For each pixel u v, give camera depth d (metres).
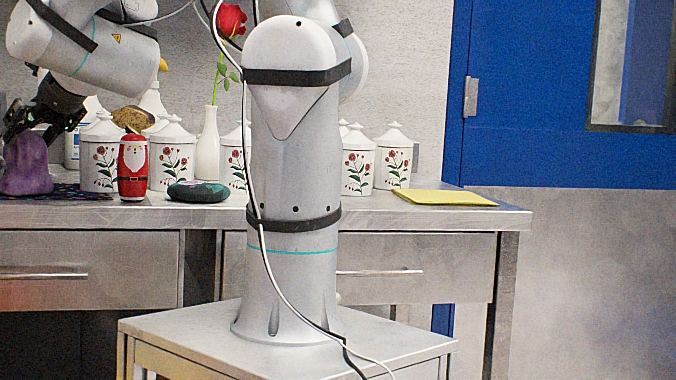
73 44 1.325
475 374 2.601
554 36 2.527
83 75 1.366
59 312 2.259
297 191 1.193
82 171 1.713
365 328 1.307
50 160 2.133
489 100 2.499
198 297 2.350
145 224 1.590
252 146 1.226
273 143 1.192
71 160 2.035
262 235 1.187
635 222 2.678
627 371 2.741
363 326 1.316
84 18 1.317
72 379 2.290
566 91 2.560
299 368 1.115
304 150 1.187
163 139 1.754
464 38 2.453
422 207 1.761
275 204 1.199
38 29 1.291
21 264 1.554
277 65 1.167
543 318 2.637
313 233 1.207
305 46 1.152
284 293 1.209
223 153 1.795
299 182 1.192
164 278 1.624
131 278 1.608
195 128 2.290
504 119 2.519
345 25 1.276
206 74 2.279
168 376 1.211
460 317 2.563
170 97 2.262
